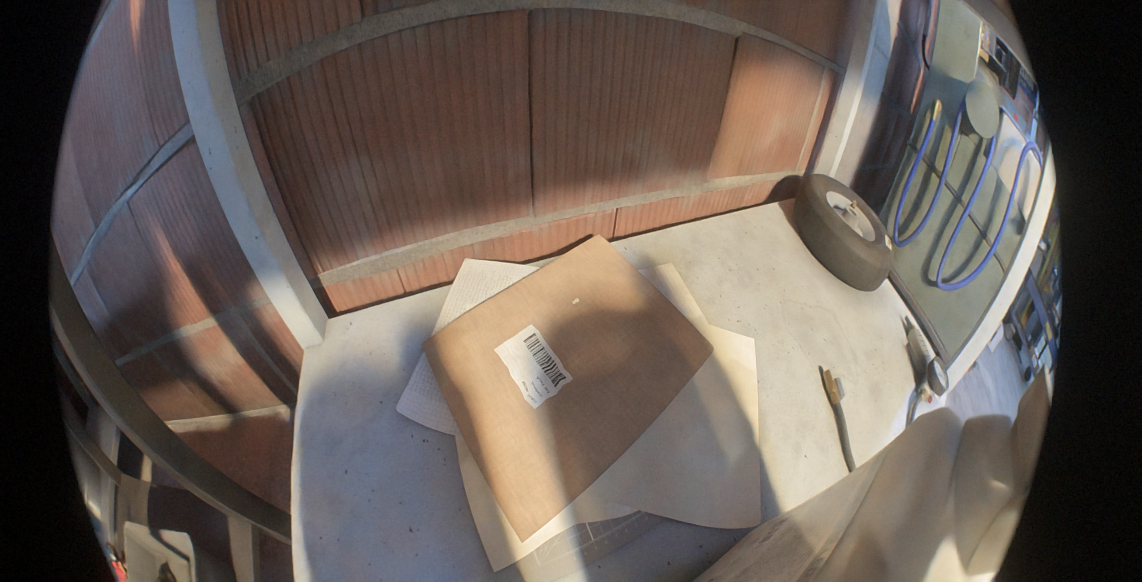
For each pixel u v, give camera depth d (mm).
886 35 381
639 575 205
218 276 280
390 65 263
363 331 353
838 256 399
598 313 369
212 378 359
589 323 360
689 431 281
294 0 174
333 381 306
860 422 261
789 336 354
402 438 276
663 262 438
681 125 428
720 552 209
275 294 270
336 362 322
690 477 253
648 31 327
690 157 471
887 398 271
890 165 876
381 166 322
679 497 242
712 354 341
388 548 207
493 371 319
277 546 310
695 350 339
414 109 301
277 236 258
